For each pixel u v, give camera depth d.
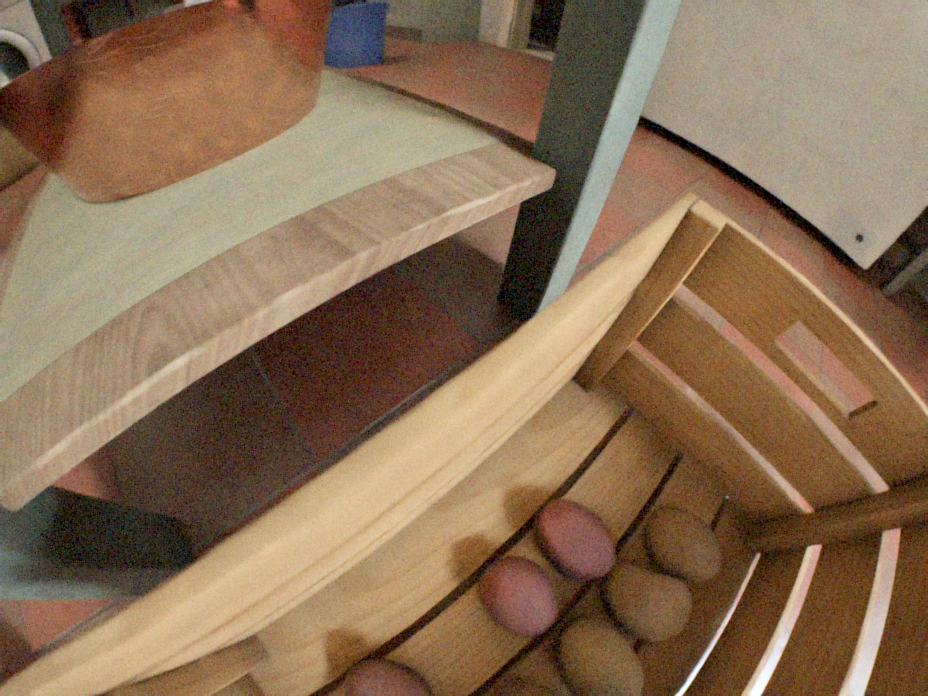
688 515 0.240
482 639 0.209
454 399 0.095
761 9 0.460
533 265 0.344
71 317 0.138
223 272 0.167
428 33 1.547
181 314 0.148
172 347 0.136
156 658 0.067
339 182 0.223
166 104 0.163
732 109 0.690
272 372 0.348
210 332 0.143
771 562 0.213
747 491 0.252
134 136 0.166
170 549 0.200
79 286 0.153
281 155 0.248
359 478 0.080
